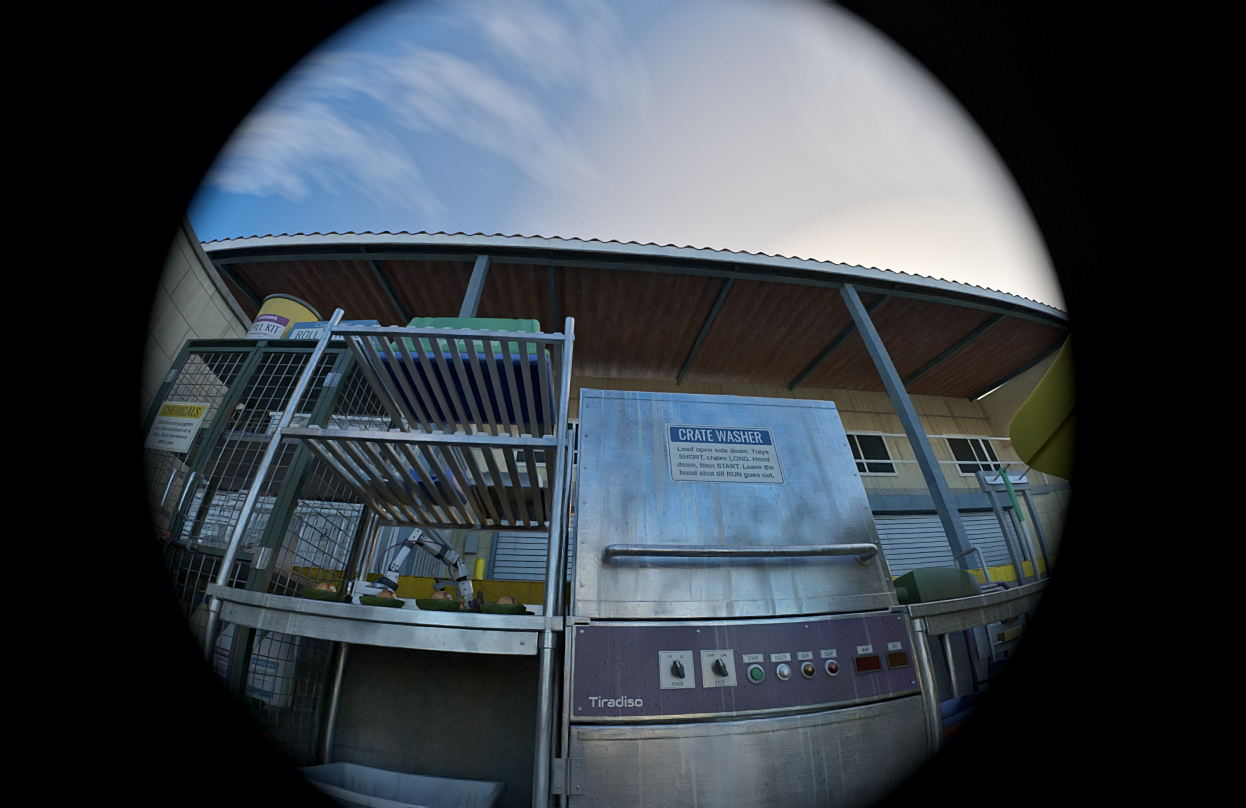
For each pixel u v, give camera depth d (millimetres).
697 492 987
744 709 731
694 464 1029
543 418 1633
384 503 1416
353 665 1340
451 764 1207
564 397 1110
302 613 761
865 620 836
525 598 1528
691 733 704
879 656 790
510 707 1325
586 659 766
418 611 787
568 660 763
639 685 746
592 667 759
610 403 1115
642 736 697
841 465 1061
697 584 866
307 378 1087
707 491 990
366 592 1058
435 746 1232
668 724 714
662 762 676
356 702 1275
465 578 1242
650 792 647
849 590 877
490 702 1327
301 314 1733
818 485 1022
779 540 934
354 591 1045
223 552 994
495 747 1251
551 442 1031
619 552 824
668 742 695
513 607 868
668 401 1134
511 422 1682
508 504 1411
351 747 1190
